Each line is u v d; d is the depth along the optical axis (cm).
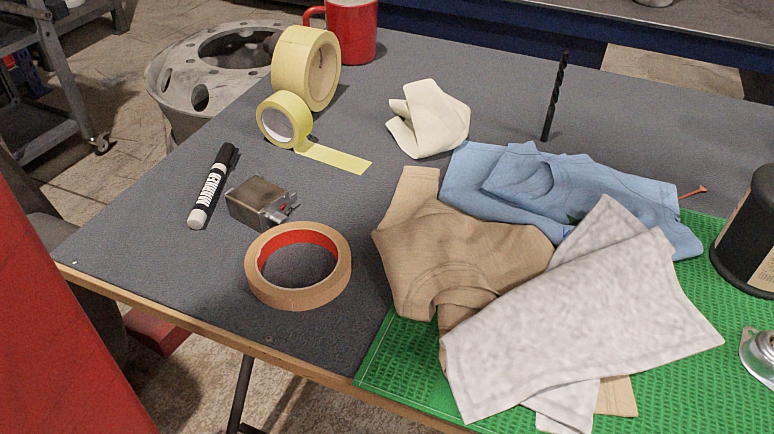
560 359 41.7
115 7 275.0
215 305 47.2
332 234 51.7
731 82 256.7
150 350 137.7
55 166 195.6
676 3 85.3
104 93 236.2
